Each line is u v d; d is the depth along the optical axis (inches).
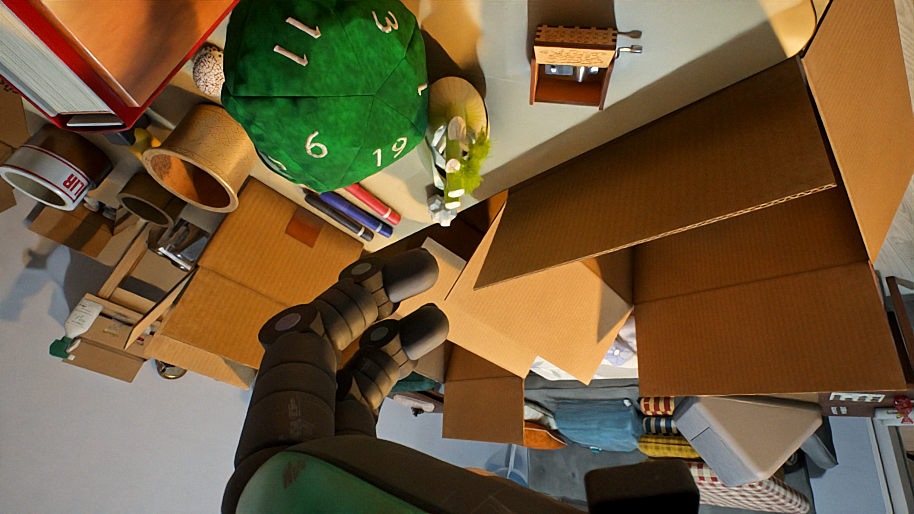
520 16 13.03
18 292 71.83
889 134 19.43
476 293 24.81
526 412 100.63
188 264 60.67
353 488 2.51
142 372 82.12
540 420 103.29
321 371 4.83
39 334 72.66
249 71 9.85
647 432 76.07
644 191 15.65
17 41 4.67
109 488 74.85
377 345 6.51
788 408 49.06
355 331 5.99
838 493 86.12
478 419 38.98
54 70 4.99
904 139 20.63
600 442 88.61
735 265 27.66
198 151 18.21
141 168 26.29
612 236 15.40
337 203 23.75
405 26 11.38
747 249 27.57
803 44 11.80
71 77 5.05
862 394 56.65
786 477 76.26
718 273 28.28
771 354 24.29
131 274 84.22
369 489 2.49
